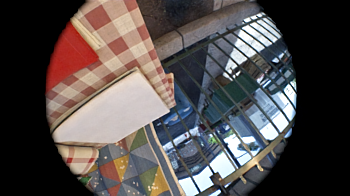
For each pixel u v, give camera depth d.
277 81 3.132
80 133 0.262
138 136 0.555
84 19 0.111
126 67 0.204
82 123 0.220
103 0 0.106
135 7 0.131
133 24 0.148
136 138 0.552
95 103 0.200
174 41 0.976
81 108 0.194
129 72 0.209
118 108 0.262
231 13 1.012
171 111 0.896
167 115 0.902
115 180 0.476
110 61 0.177
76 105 0.206
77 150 0.321
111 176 0.480
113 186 0.456
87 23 0.117
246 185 5.536
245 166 0.563
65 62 0.130
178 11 0.887
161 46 0.962
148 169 0.486
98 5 0.108
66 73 0.140
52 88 0.143
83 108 0.195
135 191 0.461
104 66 0.178
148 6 0.748
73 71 0.144
